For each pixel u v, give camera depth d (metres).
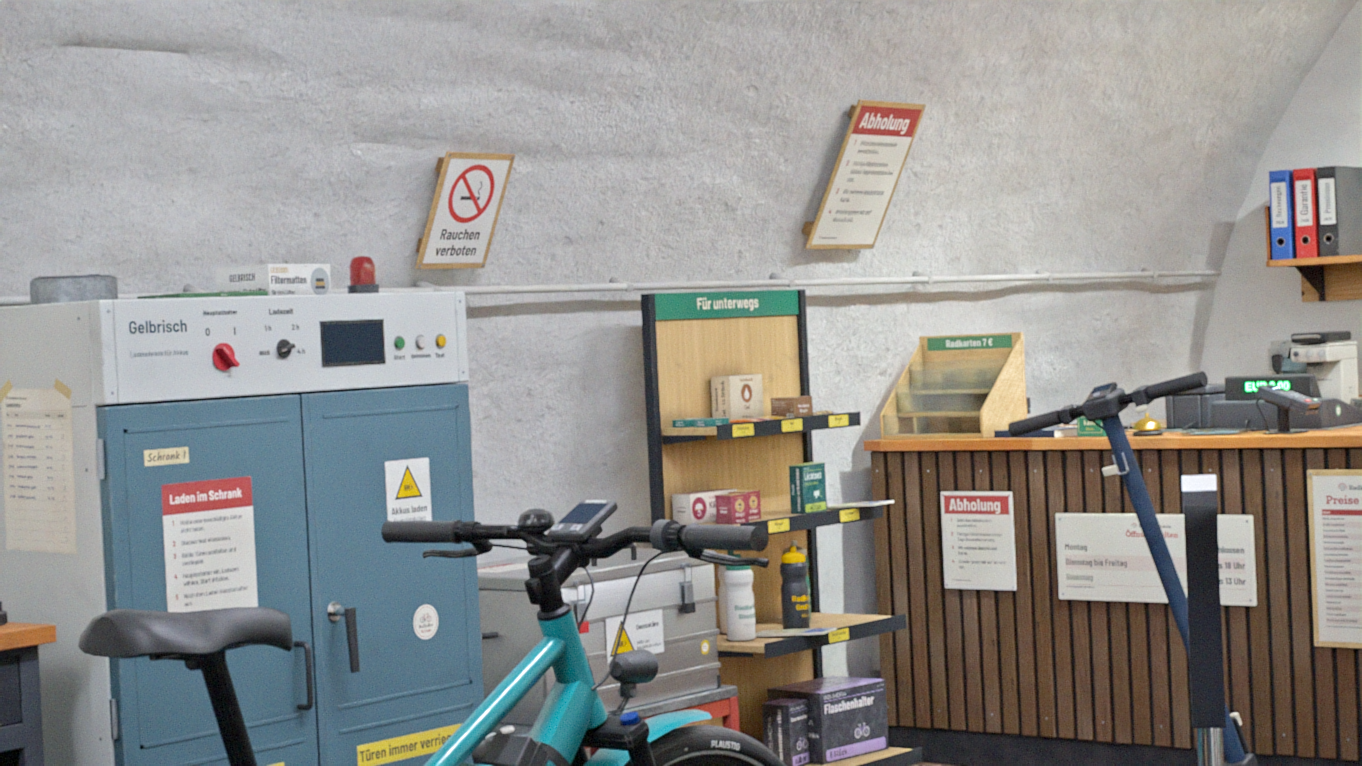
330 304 4.780
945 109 7.225
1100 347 8.510
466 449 5.060
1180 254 8.797
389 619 4.881
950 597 7.169
